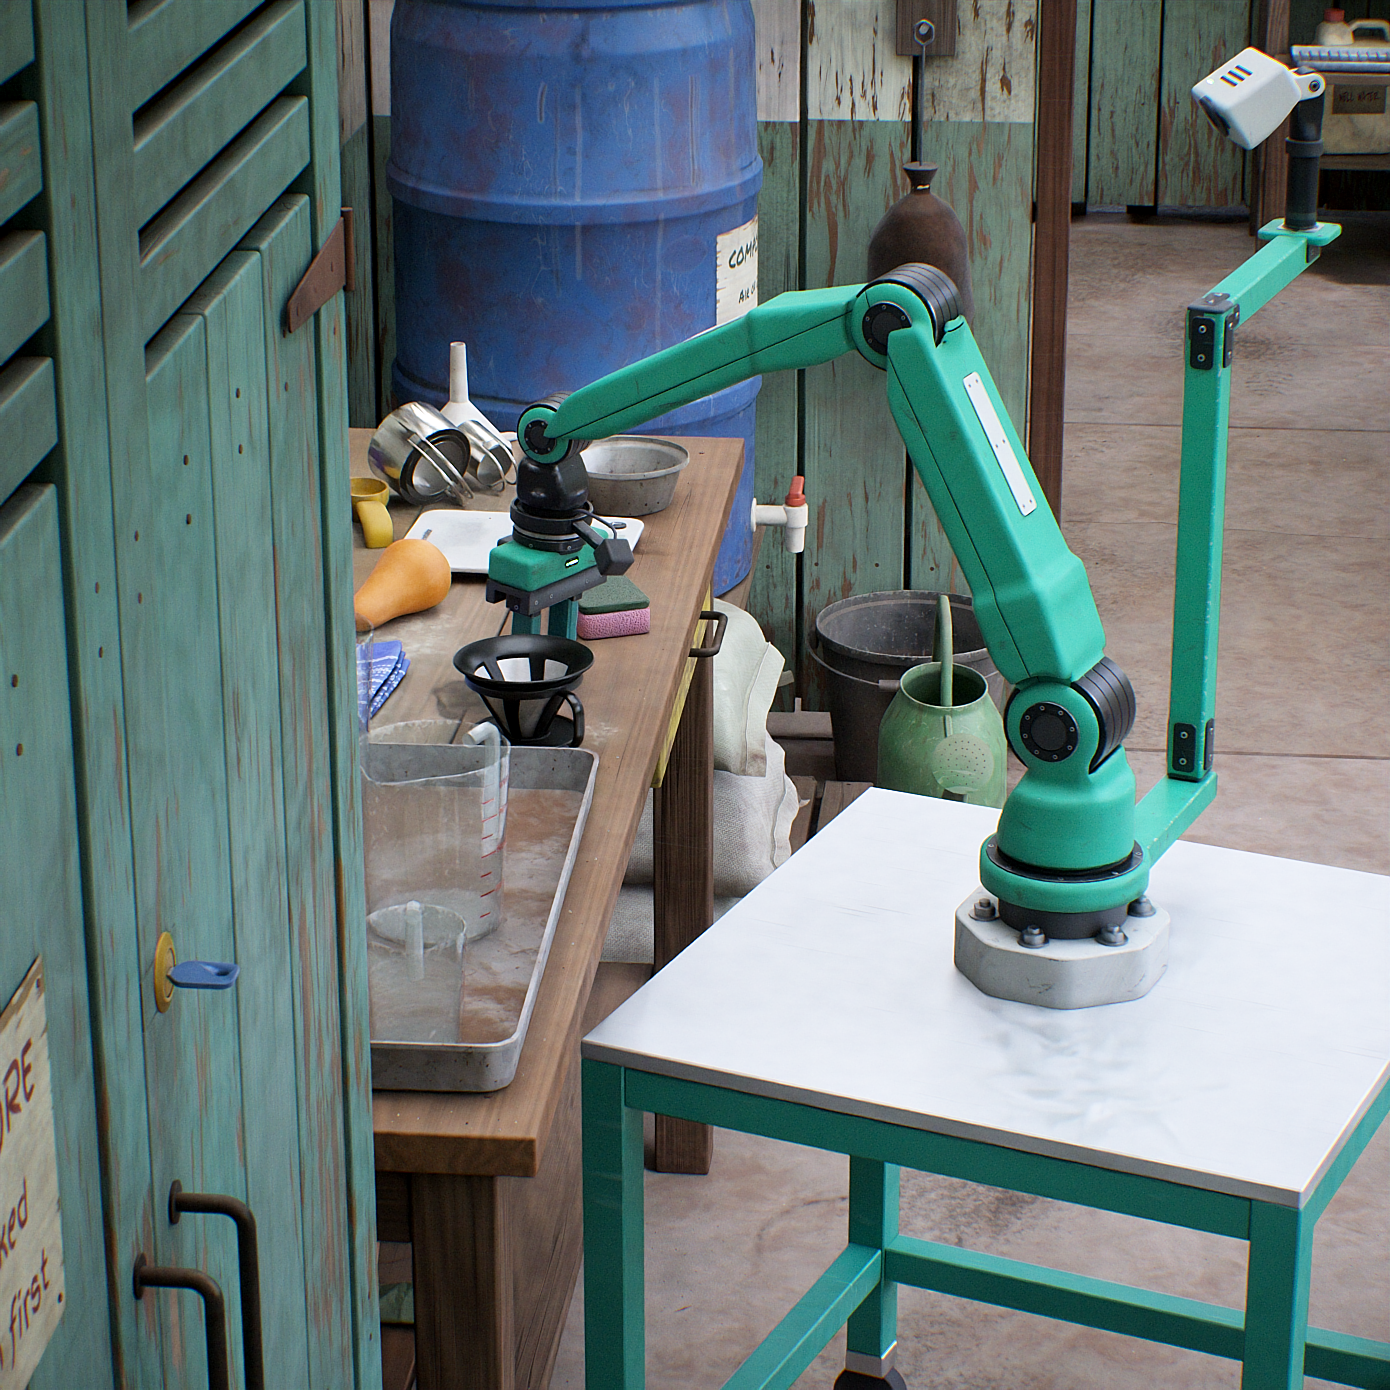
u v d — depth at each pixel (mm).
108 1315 1713
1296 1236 2699
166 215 1801
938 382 2893
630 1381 3020
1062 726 2932
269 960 2051
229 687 1928
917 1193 4073
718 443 3895
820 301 2936
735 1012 2969
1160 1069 2870
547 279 4450
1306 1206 2705
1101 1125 2783
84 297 1595
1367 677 5596
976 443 2902
